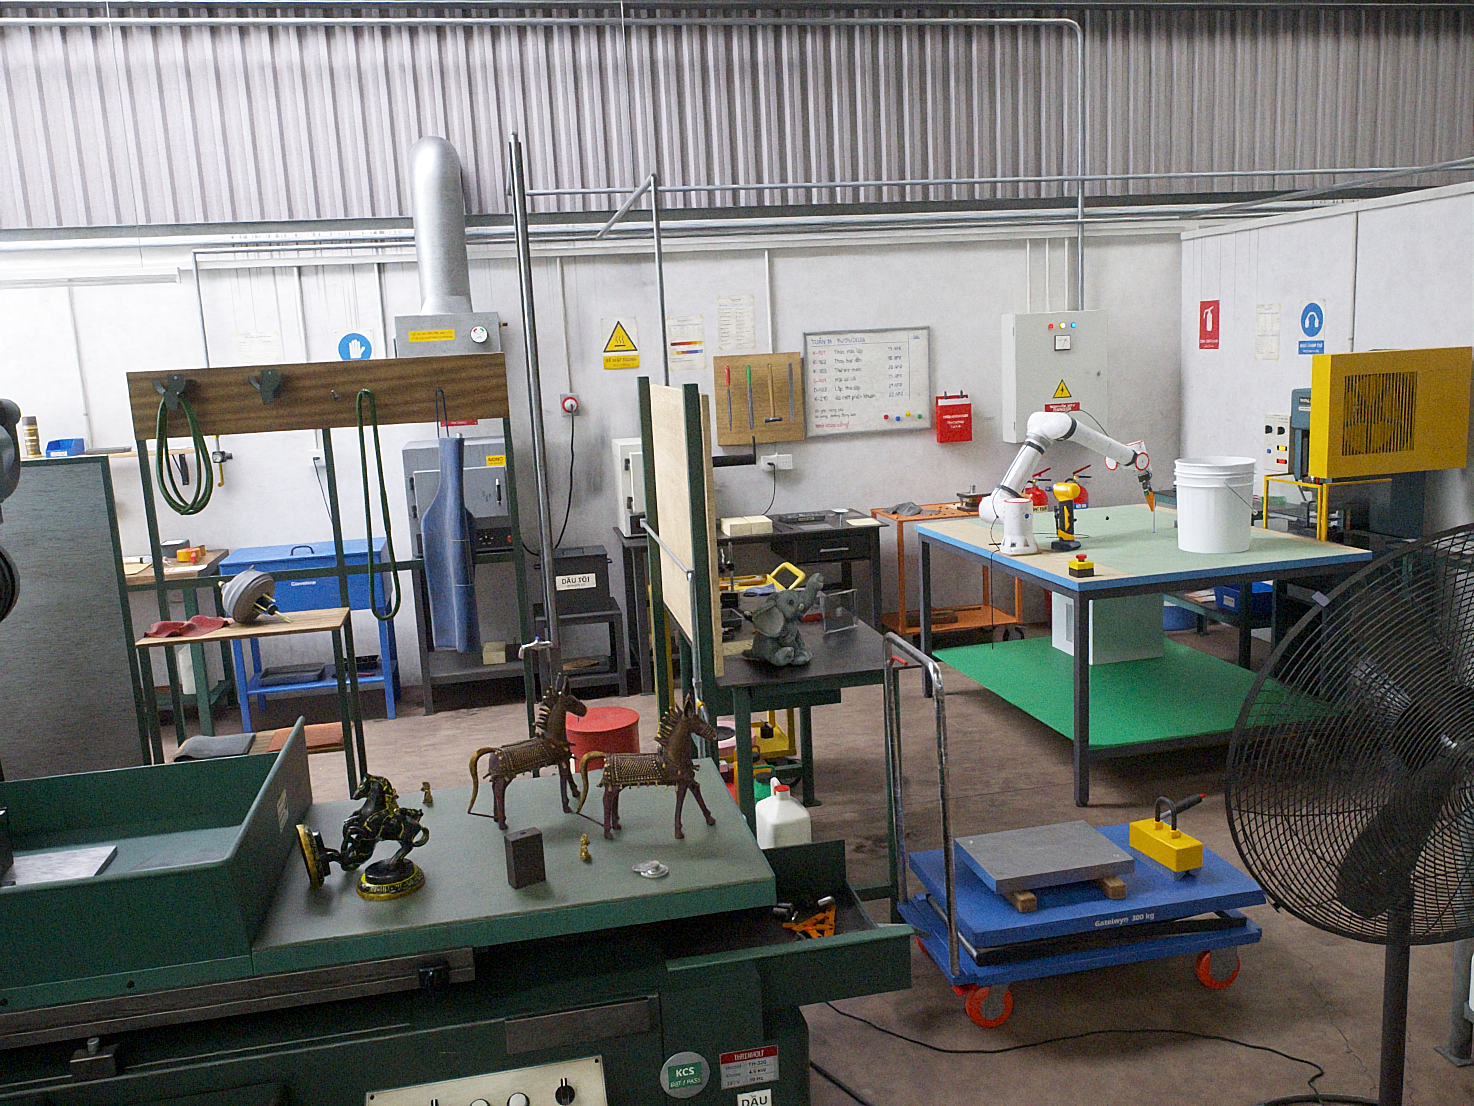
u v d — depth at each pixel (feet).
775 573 16.403
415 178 19.357
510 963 6.528
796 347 22.307
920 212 22.397
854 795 15.598
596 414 21.771
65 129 19.758
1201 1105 9.113
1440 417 16.554
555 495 21.859
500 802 7.124
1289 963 11.037
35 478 14.440
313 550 19.696
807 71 22.056
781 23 21.176
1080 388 22.907
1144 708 16.098
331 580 19.305
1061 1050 9.893
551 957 6.570
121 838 7.401
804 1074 6.401
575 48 21.193
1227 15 23.418
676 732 6.854
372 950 5.976
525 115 21.170
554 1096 5.941
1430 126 24.751
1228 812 6.989
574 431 21.741
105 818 7.610
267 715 20.500
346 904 6.272
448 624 16.005
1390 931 7.174
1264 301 21.164
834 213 22.268
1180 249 23.518
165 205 20.238
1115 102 23.258
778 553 21.916
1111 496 24.076
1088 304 23.320
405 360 15.475
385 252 20.610
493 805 7.248
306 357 20.569
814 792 15.771
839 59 22.068
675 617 13.530
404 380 15.512
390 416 15.550
